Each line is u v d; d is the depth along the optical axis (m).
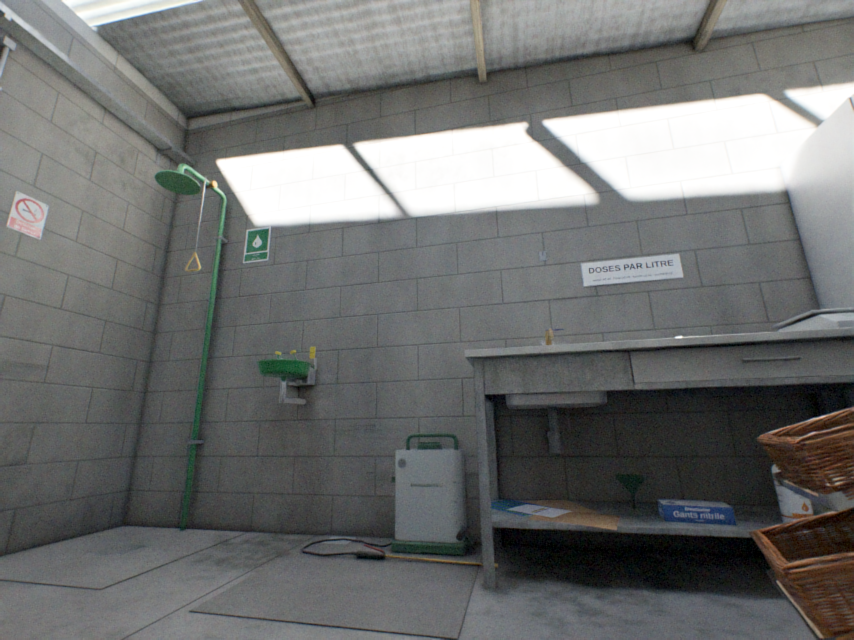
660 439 1.910
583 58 2.519
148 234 2.806
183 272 2.867
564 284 2.199
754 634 1.088
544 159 2.412
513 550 1.859
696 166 2.186
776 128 2.135
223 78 2.845
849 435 0.600
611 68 2.455
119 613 1.276
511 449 2.056
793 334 1.351
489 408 2.070
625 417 1.968
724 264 2.032
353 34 2.458
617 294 2.120
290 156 2.895
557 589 1.408
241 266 2.756
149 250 2.804
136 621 1.220
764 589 1.380
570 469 1.969
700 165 2.182
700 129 2.231
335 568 1.643
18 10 2.129
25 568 1.704
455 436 2.035
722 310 1.982
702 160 2.186
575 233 2.255
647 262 2.119
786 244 1.987
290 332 2.536
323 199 2.730
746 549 1.732
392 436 2.219
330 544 1.987
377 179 2.665
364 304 2.460
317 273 2.596
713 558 1.705
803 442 0.628
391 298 2.427
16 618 1.253
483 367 1.616
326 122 2.893
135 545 2.022
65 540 2.160
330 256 2.604
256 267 2.724
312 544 1.992
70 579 1.567
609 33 2.361
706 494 1.814
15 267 2.034
